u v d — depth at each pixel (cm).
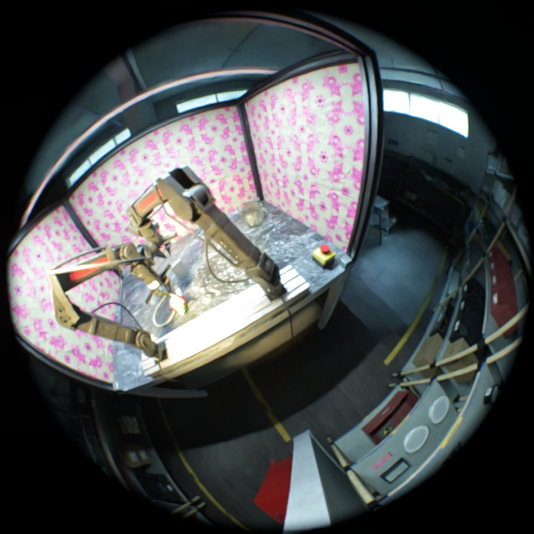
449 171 102.9
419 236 174.1
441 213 162.9
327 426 70.2
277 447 63.9
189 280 67.5
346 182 43.4
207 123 57.7
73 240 37.5
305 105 33.3
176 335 46.2
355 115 24.1
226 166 82.3
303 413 81.5
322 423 72.9
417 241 168.2
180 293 62.6
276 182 82.0
